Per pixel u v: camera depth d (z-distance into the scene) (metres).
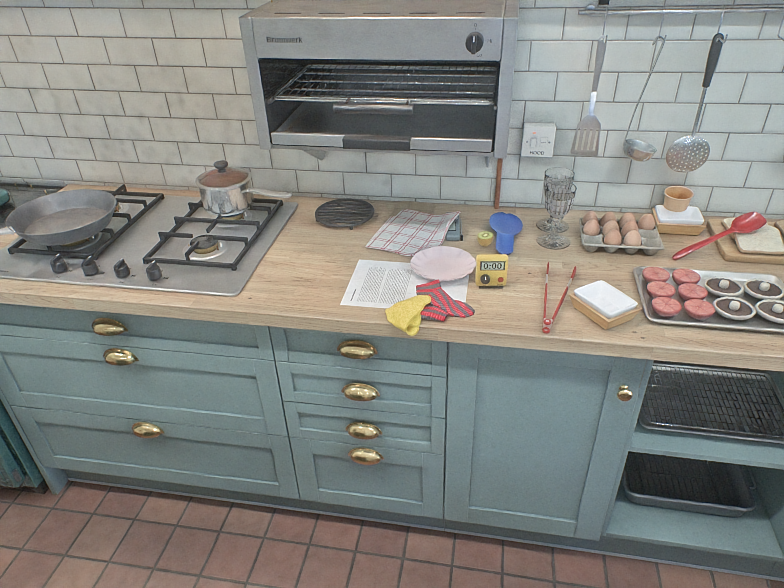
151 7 1.703
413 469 1.733
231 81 1.781
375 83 1.682
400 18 1.263
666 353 1.295
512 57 1.267
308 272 1.576
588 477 1.610
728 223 1.648
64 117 1.950
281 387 1.626
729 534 1.741
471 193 1.845
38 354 1.725
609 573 1.830
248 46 1.352
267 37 1.333
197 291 1.505
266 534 1.974
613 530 1.760
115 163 2.013
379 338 1.468
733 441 1.569
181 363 1.643
